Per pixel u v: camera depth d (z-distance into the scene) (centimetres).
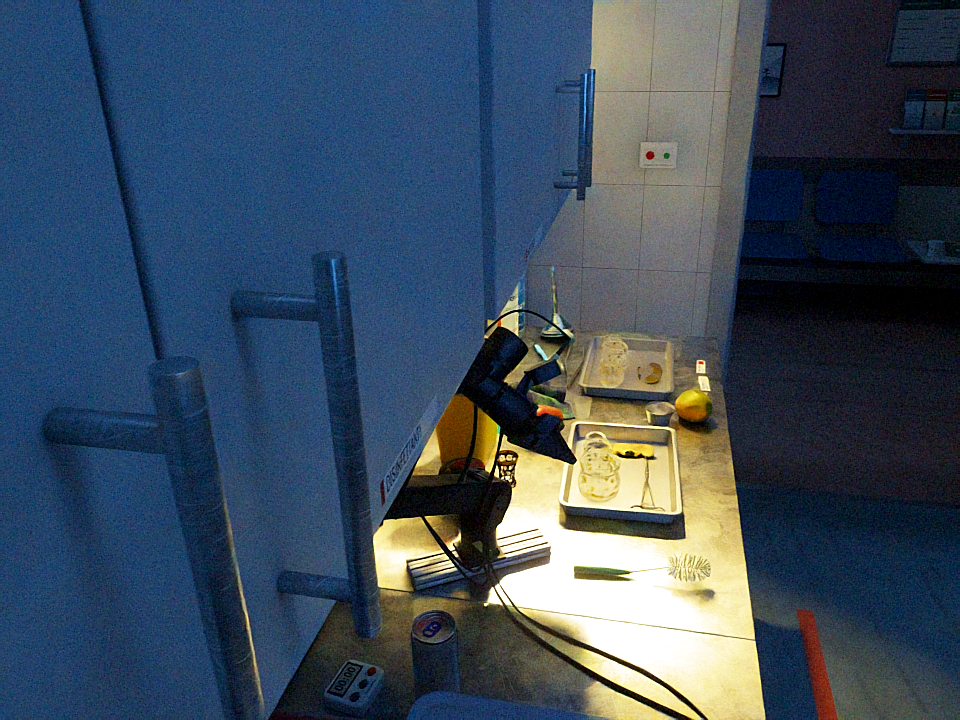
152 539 24.3
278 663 33.7
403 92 44.3
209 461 19.2
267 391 31.0
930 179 462.1
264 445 31.1
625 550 131.7
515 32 74.6
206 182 25.8
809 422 354.2
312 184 33.6
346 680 104.7
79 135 20.1
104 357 21.6
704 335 278.9
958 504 293.4
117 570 22.8
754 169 481.7
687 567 122.7
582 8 127.5
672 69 245.5
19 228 18.4
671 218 264.6
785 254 448.2
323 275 26.3
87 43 20.1
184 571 26.2
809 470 317.5
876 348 428.8
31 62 18.4
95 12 20.4
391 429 46.6
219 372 27.4
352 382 28.2
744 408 368.0
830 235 473.1
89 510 21.4
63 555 20.6
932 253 437.3
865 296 498.1
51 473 19.9
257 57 28.4
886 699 212.0
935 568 260.7
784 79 457.8
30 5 18.2
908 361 412.2
